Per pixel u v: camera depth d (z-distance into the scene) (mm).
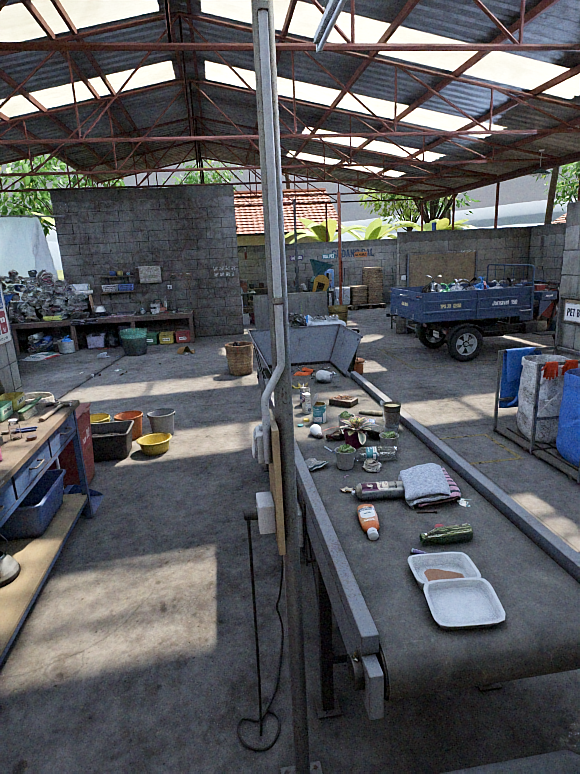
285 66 7050
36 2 5034
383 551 1509
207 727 1829
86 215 10039
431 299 7015
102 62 6723
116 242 10250
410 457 2178
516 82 6458
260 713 1643
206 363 8181
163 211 10222
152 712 1901
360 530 1629
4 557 2445
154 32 6246
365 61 6371
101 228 10141
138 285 10531
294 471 1297
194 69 7717
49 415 2858
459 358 7343
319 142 10356
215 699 1944
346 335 3920
